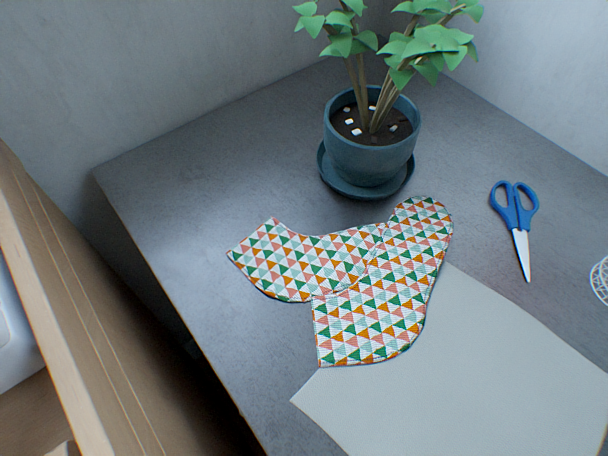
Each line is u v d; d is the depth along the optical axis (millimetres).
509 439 328
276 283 406
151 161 512
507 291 406
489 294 402
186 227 452
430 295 403
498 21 526
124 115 507
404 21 652
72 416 204
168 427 332
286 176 496
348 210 465
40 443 240
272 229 443
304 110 568
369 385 353
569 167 504
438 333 380
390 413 340
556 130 540
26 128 440
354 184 475
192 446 374
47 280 265
